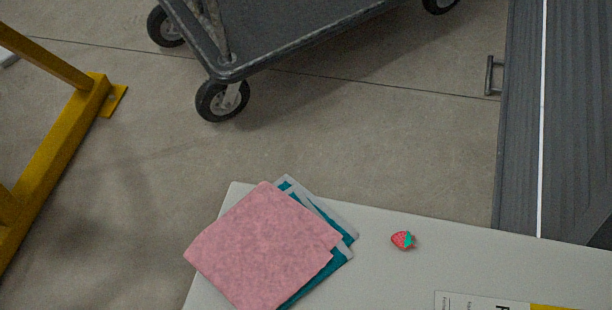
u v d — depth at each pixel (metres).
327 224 0.624
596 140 0.886
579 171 0.945
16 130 2.029
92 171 1.895
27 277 1.687
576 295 0.569
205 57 1.749
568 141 1.056
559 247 0.600
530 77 1.528
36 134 2.010
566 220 0.972
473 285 0.584
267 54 1.734
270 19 1.824
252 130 1.940
